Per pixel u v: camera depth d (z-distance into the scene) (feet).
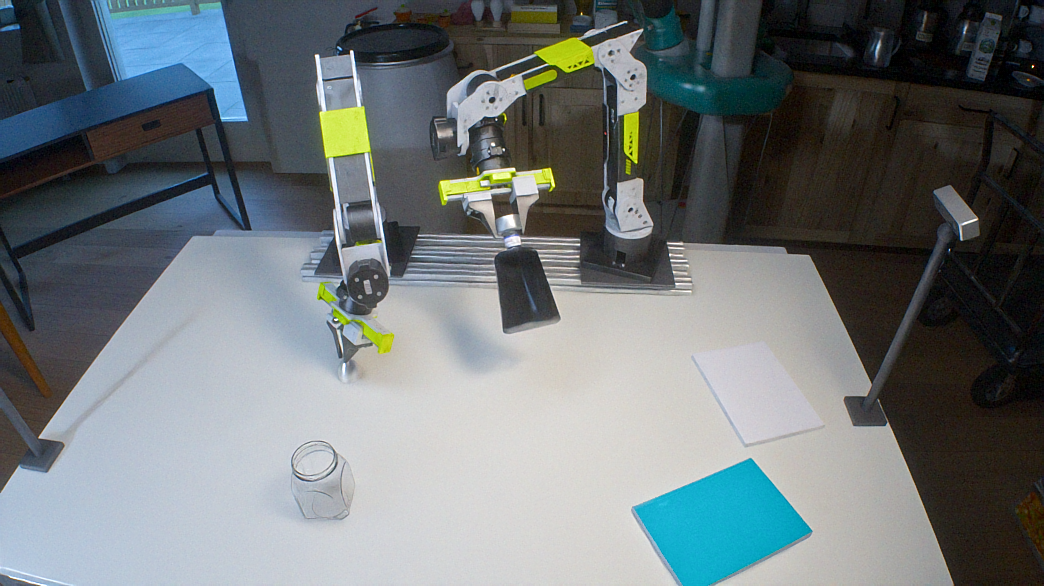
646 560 2.649
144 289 8.679
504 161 3.277
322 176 11.309
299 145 11.078
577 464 3.070
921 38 8.039
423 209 8.059
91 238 9.838
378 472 3.039
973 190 6.670
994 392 6.549
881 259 9.078
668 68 6.425
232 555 2.657
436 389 3.481
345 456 3.115
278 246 4.637
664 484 2.963
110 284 8.789
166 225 10.089
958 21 7.752
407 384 3.512
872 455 3.041
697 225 7.428
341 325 3.376
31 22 9.541
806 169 8.305
